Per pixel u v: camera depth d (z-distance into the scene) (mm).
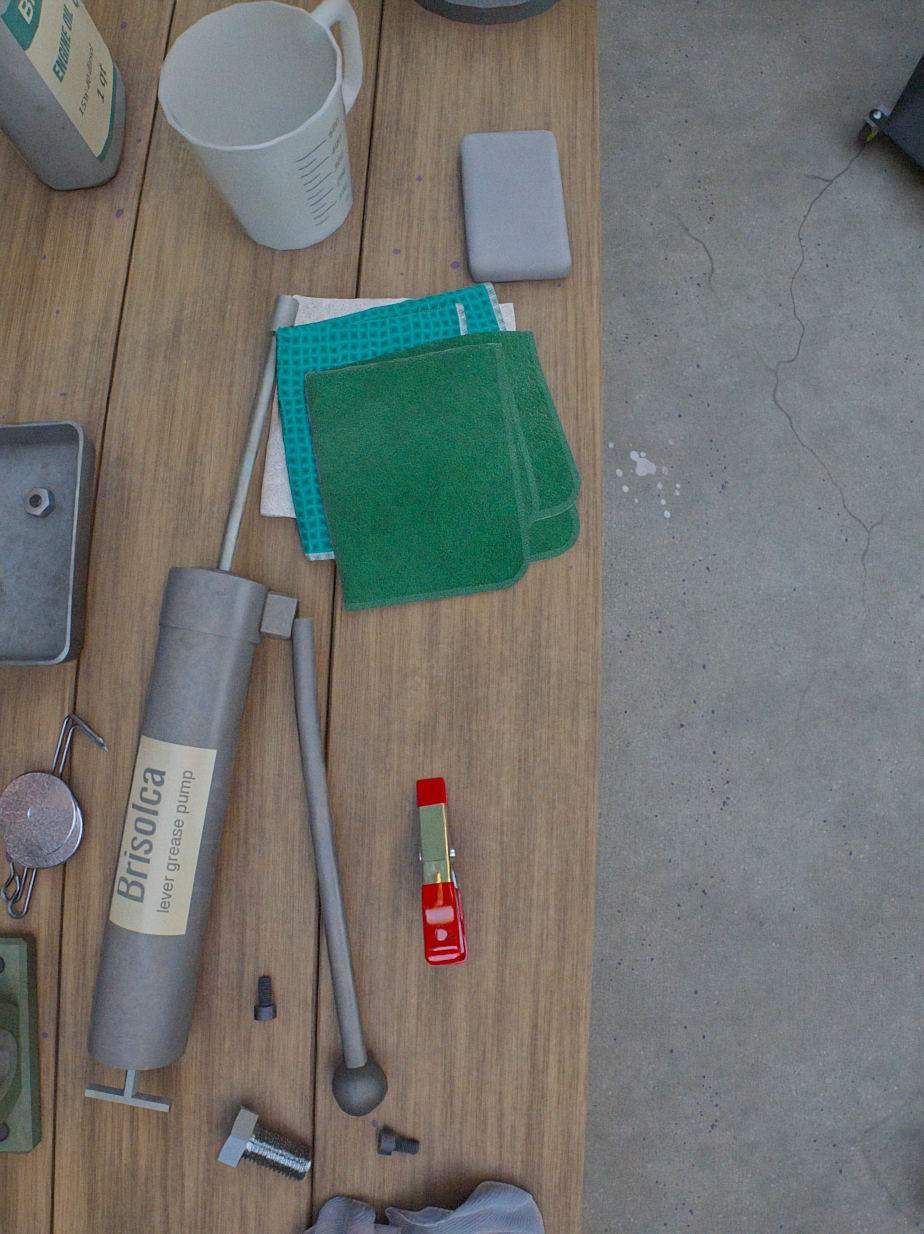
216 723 373
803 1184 1202
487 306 434
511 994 399
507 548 423
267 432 441
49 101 387
